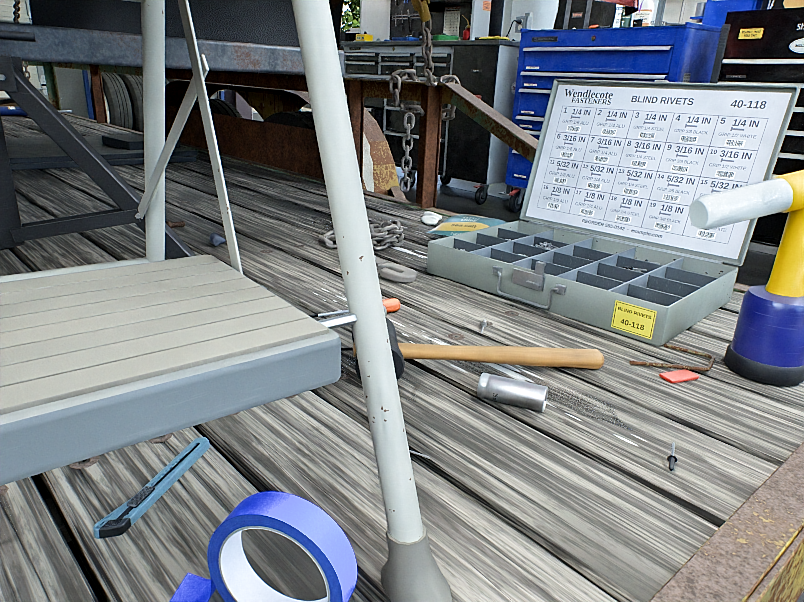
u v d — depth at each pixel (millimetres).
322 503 541
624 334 925
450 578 466
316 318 943
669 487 585
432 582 437
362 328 425
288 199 1805
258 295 421
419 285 1113
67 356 323
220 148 2662
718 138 1114
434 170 1712
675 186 1162
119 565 467
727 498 574
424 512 535
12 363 314
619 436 659
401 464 433
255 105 2819
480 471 594
